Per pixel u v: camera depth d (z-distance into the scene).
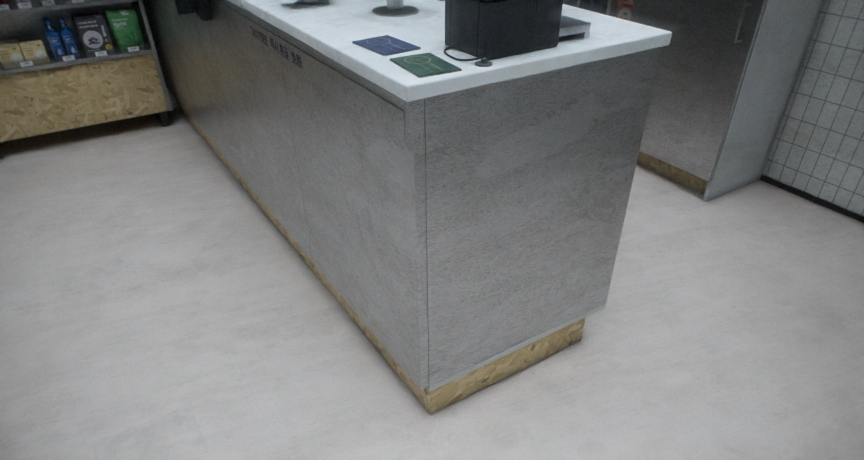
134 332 1.868
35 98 2.854
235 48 1.888
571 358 1.772
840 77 2.313
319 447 1.508
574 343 1.825
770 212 2.486
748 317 1.927
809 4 2.231
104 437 1.534
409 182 1.152
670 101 2.522
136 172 2.797
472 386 1.635
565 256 1.530
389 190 1.244
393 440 1.525
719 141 2.390
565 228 1.469
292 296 2.018
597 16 1.433
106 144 3.064
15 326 1.892
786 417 1.587
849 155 2.377
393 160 1.180
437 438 1.531
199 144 3.064
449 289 1.345
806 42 2.355
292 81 1.533
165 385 1.683
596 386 1.679
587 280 1.646
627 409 1.610
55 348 1.808
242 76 1.927
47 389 1.670
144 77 3.065
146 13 3.121
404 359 1.506
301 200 1.820
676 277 2.108
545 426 1.562
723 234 2.344
